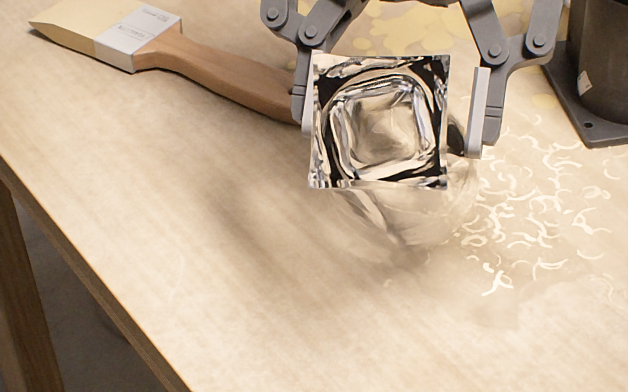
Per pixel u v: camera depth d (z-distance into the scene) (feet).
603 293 1.998
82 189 2.243
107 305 2.134
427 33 2.583
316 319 1.978
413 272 2.050
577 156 2.263
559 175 2.220
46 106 2.440
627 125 2.293
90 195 2.230
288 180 2.241
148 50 2.485
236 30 2.621
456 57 2.516
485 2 1.706
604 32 2.202
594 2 2.198
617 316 1.959
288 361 1.912
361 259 2.078
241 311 1.997
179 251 2.109
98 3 2.618
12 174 2.313
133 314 2.001
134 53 2.480
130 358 5.680
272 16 1.764
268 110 2.365
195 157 2.301
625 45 2.186
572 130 2.322
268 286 2.038
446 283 2.028
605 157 2.258
